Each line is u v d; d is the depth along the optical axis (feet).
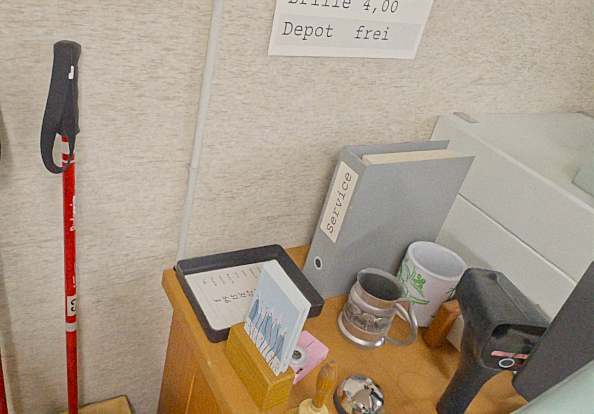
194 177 2.958
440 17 3.274
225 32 2.621
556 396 0.648
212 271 3.364
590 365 0.673
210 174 3.082
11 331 3.021
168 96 2.665
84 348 3.387
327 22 2.866
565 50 4.127
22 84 2.292
